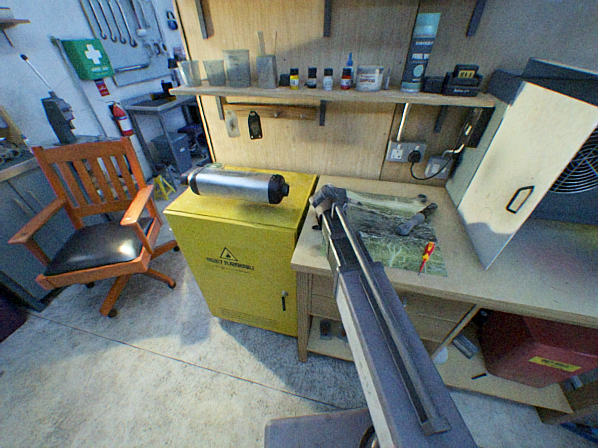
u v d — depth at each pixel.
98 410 1.178
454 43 0.787
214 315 1.505
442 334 0.853
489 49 0.775
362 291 0.425
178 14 0.925
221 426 1.126
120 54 2.458
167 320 1.551
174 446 1.071
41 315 1.588
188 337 1.462
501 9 0.712
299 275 0.832
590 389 0.924
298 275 0.834
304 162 1.201
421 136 0.992
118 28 2.397
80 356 1.381
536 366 0.943
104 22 2.259
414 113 0.946
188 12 0.915
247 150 1.237
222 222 0.928
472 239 0.801
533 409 1.148
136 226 1.351
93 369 1.326
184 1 0.896
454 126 0.940
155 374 1.304
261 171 1.242
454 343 1.191
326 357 1.359
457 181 0.976
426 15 0.664
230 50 0.964
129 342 1.442
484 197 0.765
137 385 1.263
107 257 1.337
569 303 0.622
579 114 0.469
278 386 1.252
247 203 1.015
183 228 1.014
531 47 0.747
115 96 2.507
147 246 1.447
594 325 0.655
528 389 1.043
